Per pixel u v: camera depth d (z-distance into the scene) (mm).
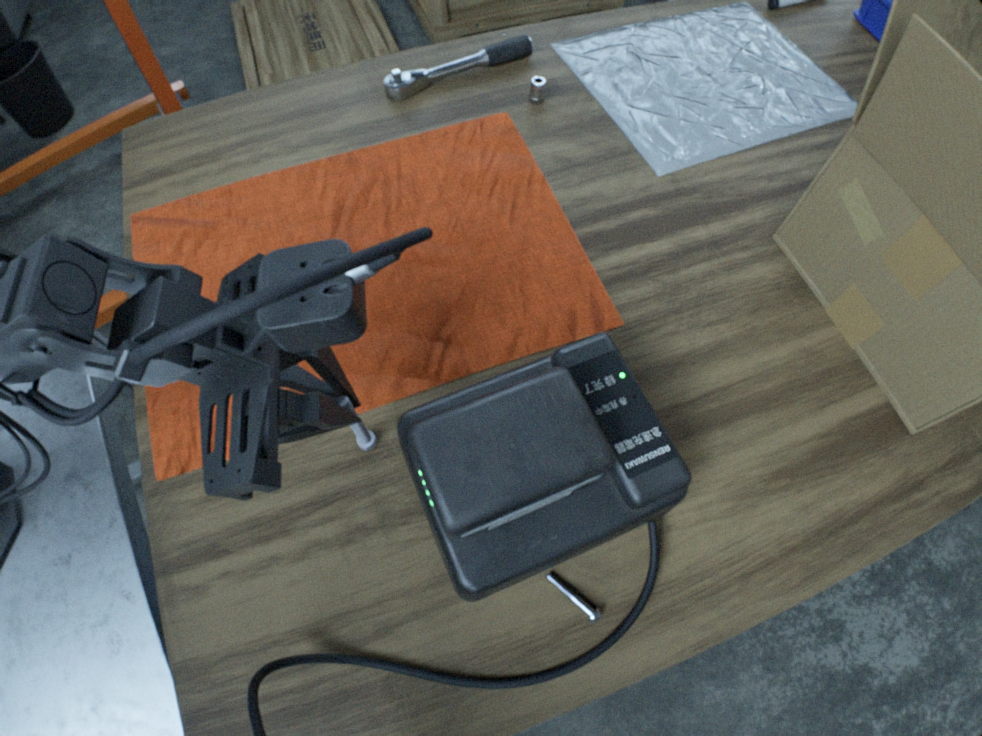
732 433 474
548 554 370
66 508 632
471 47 704
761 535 436
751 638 1133
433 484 326
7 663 549
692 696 1086
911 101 349
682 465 373
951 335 400
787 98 668
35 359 226
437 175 602
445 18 1816
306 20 1988
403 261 552
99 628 573
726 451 467
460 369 500
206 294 536
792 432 474
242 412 295
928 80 325
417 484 398
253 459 276
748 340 514
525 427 340
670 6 754
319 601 416
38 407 249
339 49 1900
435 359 504
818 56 713
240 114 651
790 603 412
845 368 501
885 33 359
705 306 530
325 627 408
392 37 1942
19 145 1813
